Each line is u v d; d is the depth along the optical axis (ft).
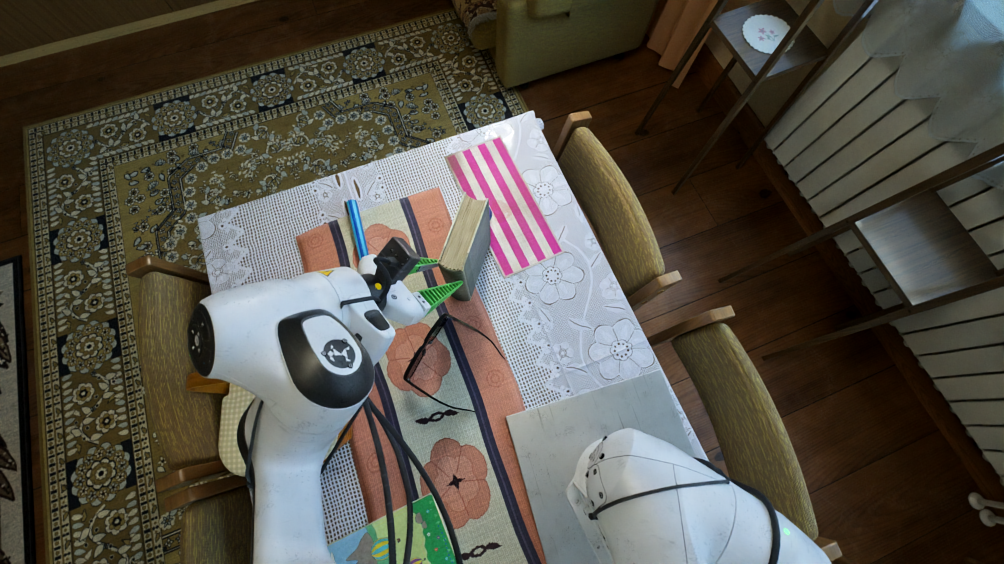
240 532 2.616
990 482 4.674
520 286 2.891
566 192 3.128
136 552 4.443
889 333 5.170
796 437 4.931
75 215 5.660
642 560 1.224
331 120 6.209
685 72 6.129
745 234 5.751
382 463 1.380
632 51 6.744
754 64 4.173
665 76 6.594
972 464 4.788
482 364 2.714
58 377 4.993
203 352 1.237
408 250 1.764
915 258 3.537
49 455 4.725
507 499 2.469
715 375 2.898
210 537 2.418
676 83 6.359
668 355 5.211
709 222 5.800
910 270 3.502
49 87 6.340
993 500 4.702
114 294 5.323
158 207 5.717
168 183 5.835
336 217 3.038
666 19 6.135
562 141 3.438
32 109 6.210
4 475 4.654
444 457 2.535
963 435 4.769
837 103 4.519
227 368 1.244
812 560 1.291
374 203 3.074
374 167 3.174
